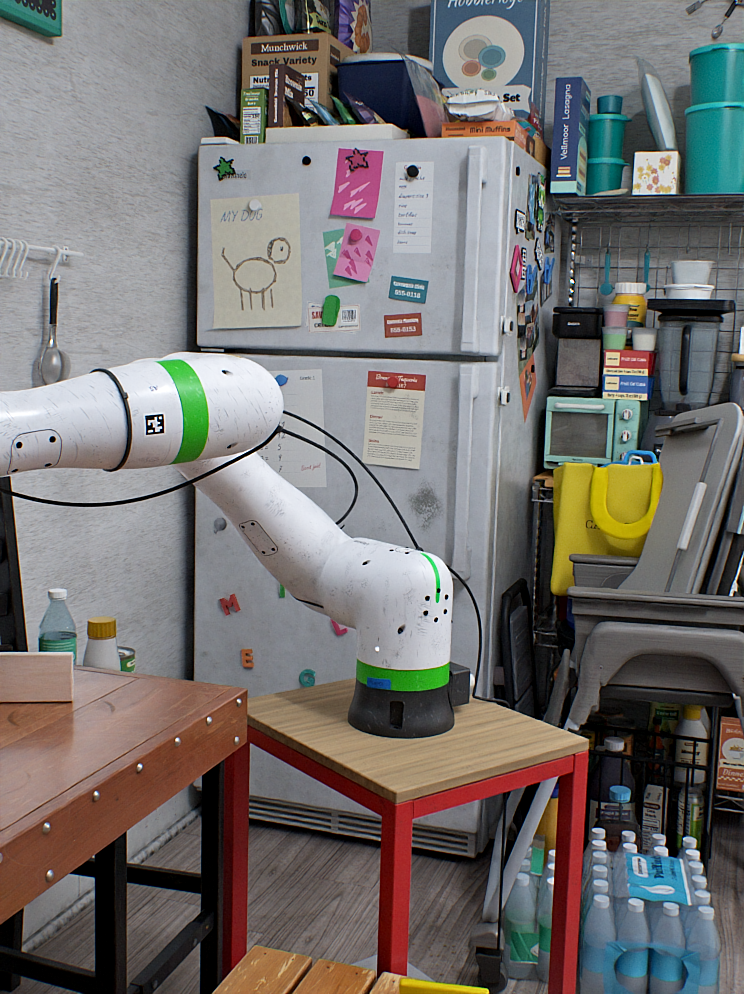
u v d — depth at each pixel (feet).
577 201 9.896
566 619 9.094
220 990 4.510
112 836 3.958
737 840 9.769
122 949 5.685
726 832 9.926
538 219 9.375
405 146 8.417
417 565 5.208
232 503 5.332
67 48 7.554
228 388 4.429
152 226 8.734
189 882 6.825
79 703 4.676
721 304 9.050
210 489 5.278
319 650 9.120
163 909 8.310
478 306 8.377
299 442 8.966
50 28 7.185
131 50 8.284
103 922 5.618
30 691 4.657
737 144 9.238
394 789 4.632
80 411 4.092
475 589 8.635
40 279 7.454
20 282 7.259
